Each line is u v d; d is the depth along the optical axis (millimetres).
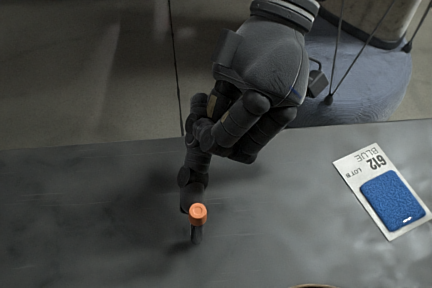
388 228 546
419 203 565
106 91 1742
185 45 1873
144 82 1771
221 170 578
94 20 1917
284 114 434
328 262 526
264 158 589
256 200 560
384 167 589
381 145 607
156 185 563
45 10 1932
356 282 516
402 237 545
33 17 1909
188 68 1815
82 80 1762
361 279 518
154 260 518
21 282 499
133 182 564
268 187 569
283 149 597
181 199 495
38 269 507
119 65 1806
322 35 1686
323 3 1699
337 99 1553
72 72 1779
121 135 1650
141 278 507
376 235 545
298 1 428
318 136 609
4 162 569
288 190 568
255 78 416
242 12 1979
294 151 596
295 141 604
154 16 1944
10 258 511
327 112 1573
